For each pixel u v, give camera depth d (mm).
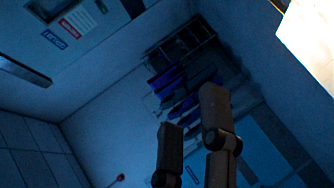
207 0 3761
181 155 192
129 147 4509
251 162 4239
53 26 2848
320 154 3682
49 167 3723
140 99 4658
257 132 4320
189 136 3918
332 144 3134
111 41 3774
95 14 3058
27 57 2991
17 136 3521
